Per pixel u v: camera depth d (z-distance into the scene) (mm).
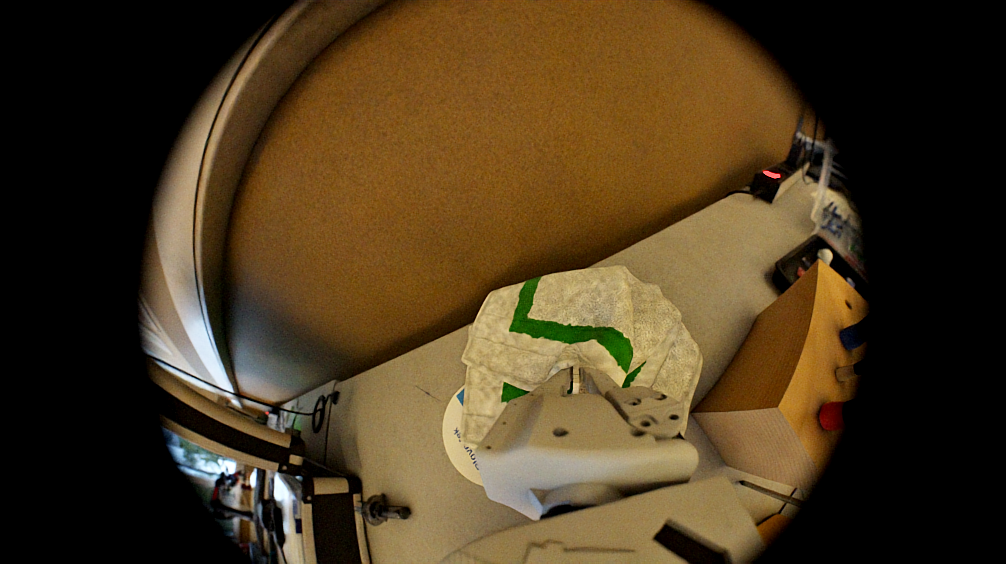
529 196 185
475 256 231
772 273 74
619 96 99
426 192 154
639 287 141
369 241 171
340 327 256
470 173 152
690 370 91
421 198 158
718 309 107
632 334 109
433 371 217
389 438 177
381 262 197
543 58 72
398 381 232
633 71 72
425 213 171
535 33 52
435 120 105
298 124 54
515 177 165
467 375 188
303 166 83
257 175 57
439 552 68
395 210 157
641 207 221
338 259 171
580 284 161
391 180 133
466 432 149
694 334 112
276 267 134
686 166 164
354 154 101
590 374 97
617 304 124
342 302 219
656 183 189
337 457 180
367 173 119
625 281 140
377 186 132
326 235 144
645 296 130
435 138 118
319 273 172
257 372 283
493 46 61
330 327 248
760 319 67
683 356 99
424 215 172
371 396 237
